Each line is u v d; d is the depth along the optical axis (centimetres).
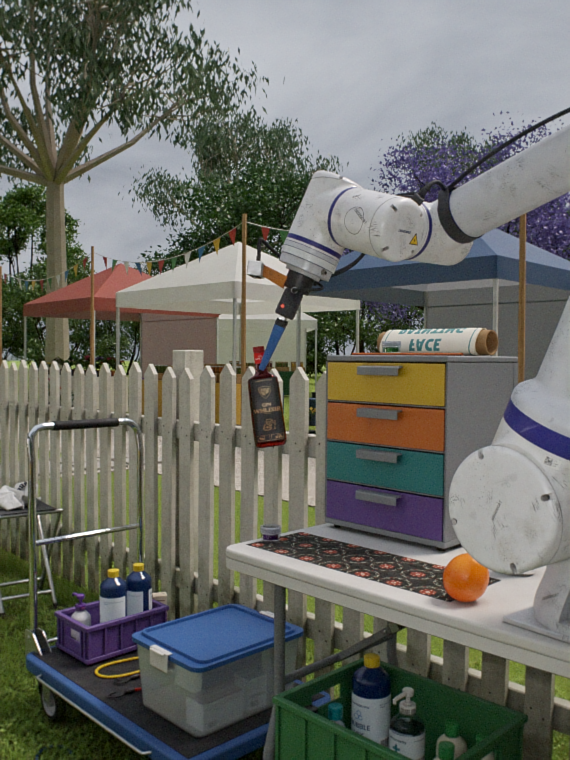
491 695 181.2
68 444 337.7
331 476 167.3
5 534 391.1
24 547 374.1
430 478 147.8
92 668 212.2
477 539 90.4
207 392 261.9
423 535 149.2
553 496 82.9
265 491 240.6
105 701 191.6
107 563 314.1
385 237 109.7
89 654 212.9
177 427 278.5
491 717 140.9
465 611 112.2
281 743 143.6
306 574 132.5
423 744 145.9
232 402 252.4
